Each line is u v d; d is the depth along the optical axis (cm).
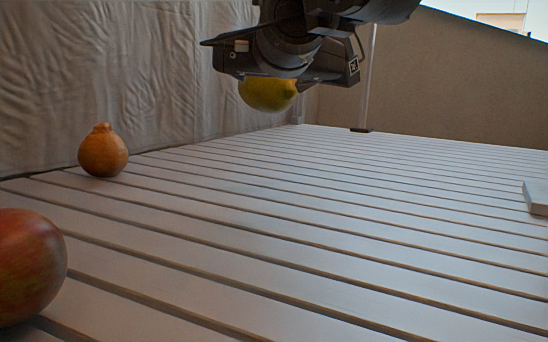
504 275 38.4
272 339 27.2
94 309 29.4
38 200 52.9
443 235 48.1
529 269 39.9
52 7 62.2
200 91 96.9
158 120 88.0
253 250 40.6
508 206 60.5
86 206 50.2
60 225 44.0
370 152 98.2
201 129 99.1
